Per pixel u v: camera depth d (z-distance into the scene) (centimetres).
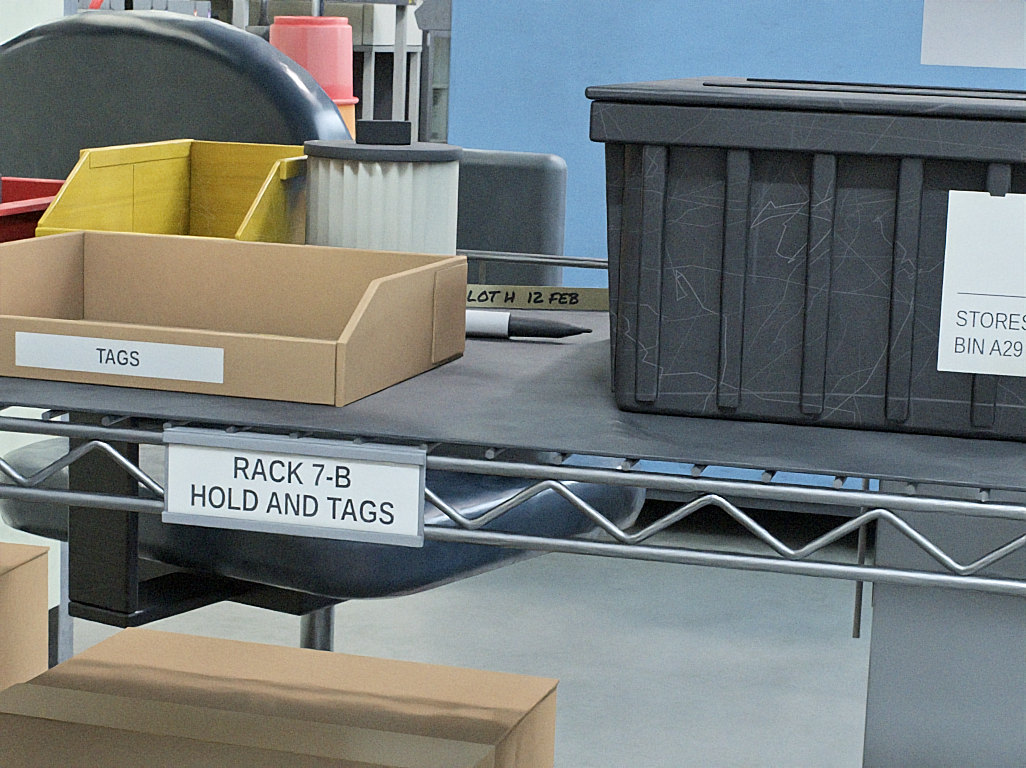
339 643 296.2
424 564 159.1
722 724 267.5
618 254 86.8
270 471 81.5
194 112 152.4
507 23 354.4
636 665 291.1
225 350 86.8
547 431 82.3
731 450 79.9
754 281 84.8
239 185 125.3
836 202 83.6
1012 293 81.7
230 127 150.8
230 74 150.3
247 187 125.2
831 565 77.2
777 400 85.2
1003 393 83.2
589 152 354.1
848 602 327.6
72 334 88.6
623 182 86.4
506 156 170.3
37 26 160.6
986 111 80.6
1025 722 156.3
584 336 107.9
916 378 83.9
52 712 112.0
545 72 354.0
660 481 78.2
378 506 80.6
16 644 126.4
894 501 76.2
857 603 184.9
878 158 83.0
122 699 114.5
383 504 80.6
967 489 155.0
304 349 85.9
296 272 101.2
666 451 79.2
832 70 342.7
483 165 170.8
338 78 188.4
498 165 170.3
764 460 78.2
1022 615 155.2
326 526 81.2
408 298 92.0
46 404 84.0
